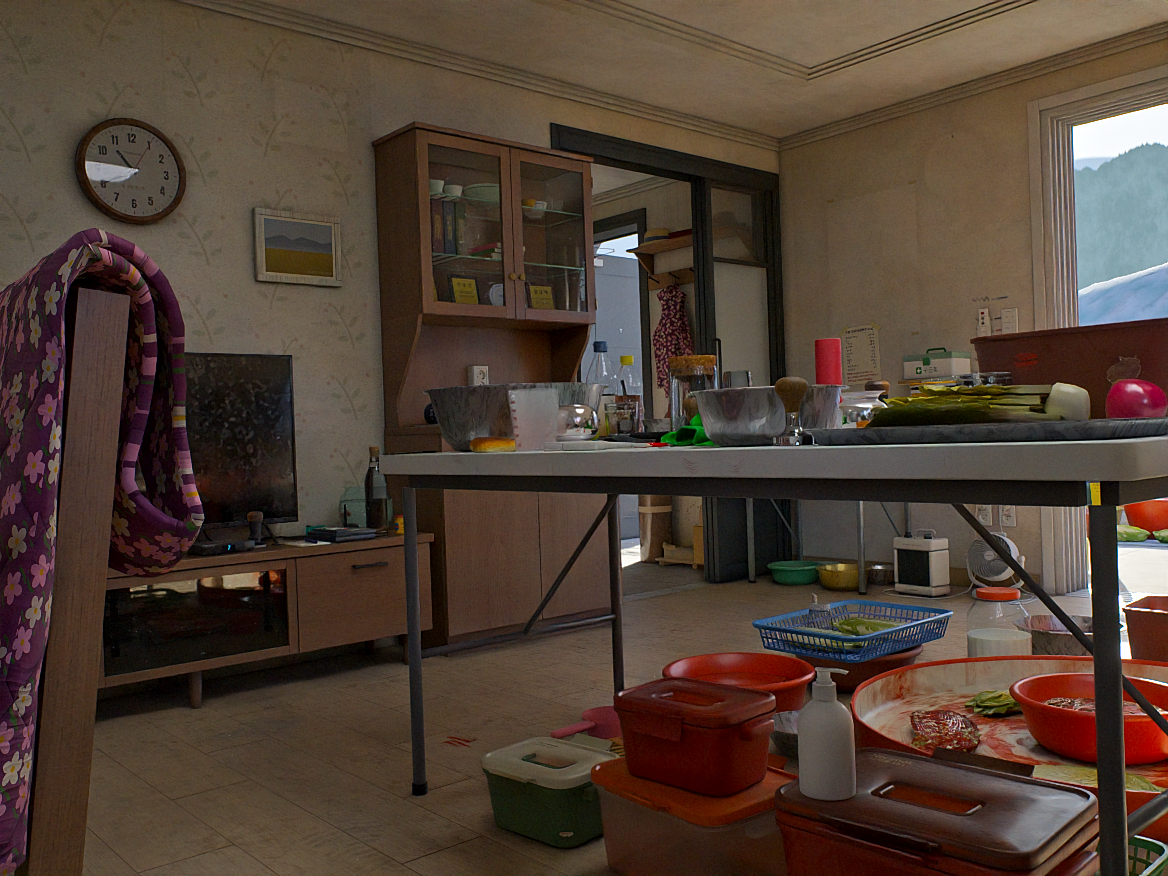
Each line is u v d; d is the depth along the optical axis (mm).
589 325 4172
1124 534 6067
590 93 4524
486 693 3062
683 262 5992
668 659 3431
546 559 3838
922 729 2423
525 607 3767
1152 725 2163
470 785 2252
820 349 2089
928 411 1289
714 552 5104
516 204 3896
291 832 2016
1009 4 3716
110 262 576
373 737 2647
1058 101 4320
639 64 4226
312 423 3647
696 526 5629
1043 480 1157
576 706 2878
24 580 522
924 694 2831
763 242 5406
